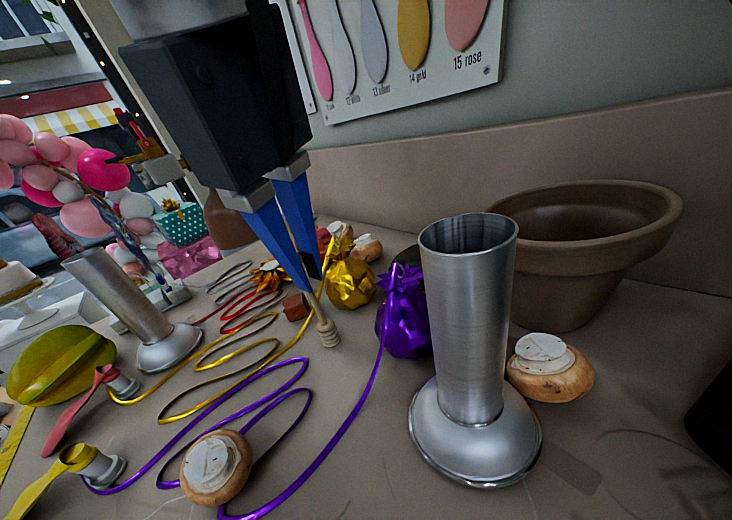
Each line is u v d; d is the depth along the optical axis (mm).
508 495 165
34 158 1059
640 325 228
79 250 426
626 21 209
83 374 368
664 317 229
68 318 1019
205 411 278
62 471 226
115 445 281
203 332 404
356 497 186
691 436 162
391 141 400
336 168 539
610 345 221
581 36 228
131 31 120
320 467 207
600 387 199
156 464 249
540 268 188
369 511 178
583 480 162
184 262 1116
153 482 237
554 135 252
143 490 233
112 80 1232
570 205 244
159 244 1263
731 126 186
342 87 429
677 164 210
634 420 179
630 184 209
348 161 498
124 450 272
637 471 160
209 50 123
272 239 201
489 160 306
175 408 298
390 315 248
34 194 1100
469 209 359
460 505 168
